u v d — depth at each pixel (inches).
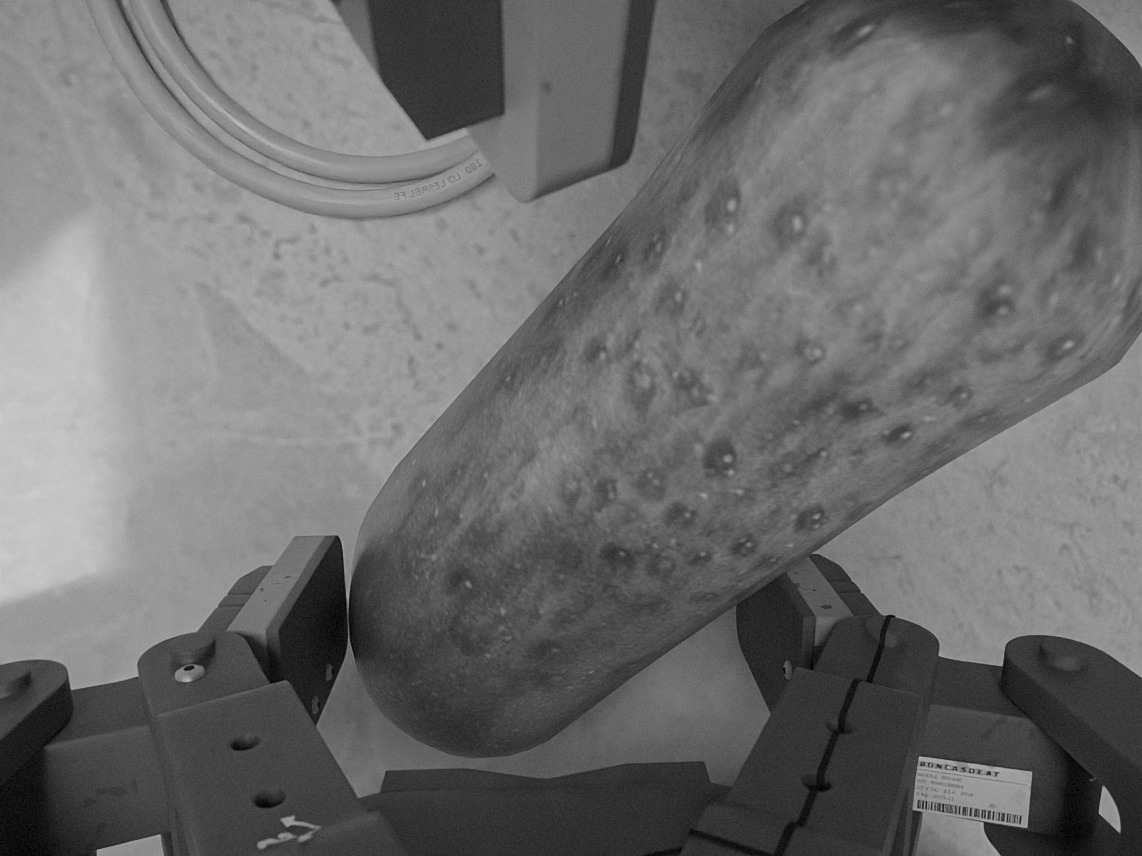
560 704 5.34
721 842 2.46
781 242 3.58
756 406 3.88
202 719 3.26
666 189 4.10
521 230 8.87
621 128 2.03
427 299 8.60
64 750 3.81
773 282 3.63
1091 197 3.26
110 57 7.80
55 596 7.68
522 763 8.87
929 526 10.26
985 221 3.23
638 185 9.22
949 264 3.30
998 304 3.35
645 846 2.94
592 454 4.28
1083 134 3.26
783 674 4.94
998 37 3.32
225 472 8.07
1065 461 10.82
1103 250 3.32
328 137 8.33
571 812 3.10
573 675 5.12
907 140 3.27
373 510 5.77
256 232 8.15
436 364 8.62
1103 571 10.99
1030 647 4.14
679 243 3.93
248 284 8.13
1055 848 3.95
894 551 10.12
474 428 4.87
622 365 4.13
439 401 8.63
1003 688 4.10
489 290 8.77
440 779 3.35
